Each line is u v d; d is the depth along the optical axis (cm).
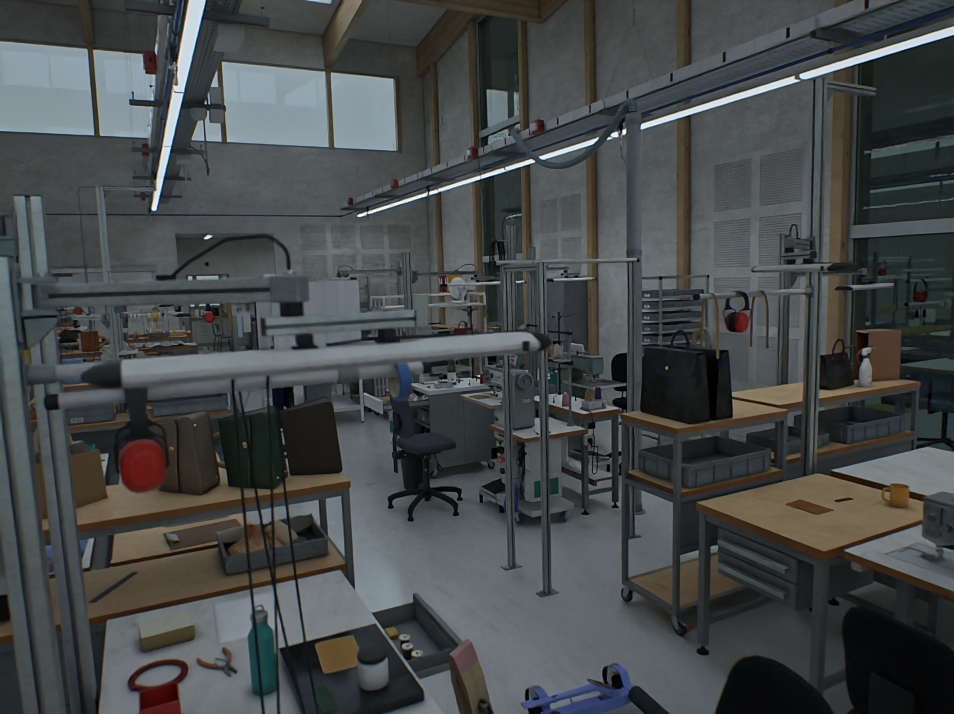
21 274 163.9
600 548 457.5
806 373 363.4
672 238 789.4
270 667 180.2
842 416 468.8
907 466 365.2
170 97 488.2
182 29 357.8
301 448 268.4
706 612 324.0
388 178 1386.6
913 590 267.8
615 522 504.2
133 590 244.7
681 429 331.0
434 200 1396.2
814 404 364.9
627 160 492.9
